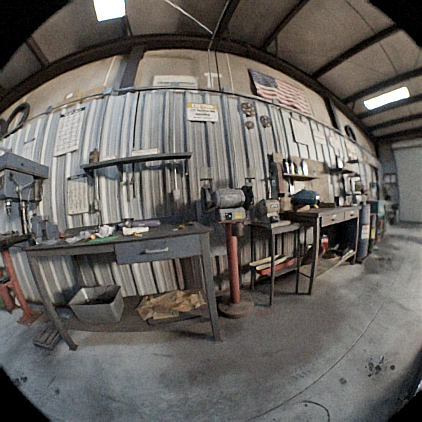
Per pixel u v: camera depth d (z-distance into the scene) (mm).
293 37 1159
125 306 1025
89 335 748
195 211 1448
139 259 708
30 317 543
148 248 722
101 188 1133
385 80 1041
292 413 258
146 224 1063
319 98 2255
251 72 1663
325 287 1338
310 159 1872
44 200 905
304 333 823
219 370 635
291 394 378
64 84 813
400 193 2942
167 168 1324
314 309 1057
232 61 1586
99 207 1108
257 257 1698
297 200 1438
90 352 580
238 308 1228
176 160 1370
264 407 338
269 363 641
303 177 1732
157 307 1051
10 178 370
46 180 897
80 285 1005
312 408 245
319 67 1708
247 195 1220
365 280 1177
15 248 710
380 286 954
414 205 2401
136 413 255
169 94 1253
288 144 1759
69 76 809
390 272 1074
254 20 971
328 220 1245
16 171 428
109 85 1110
